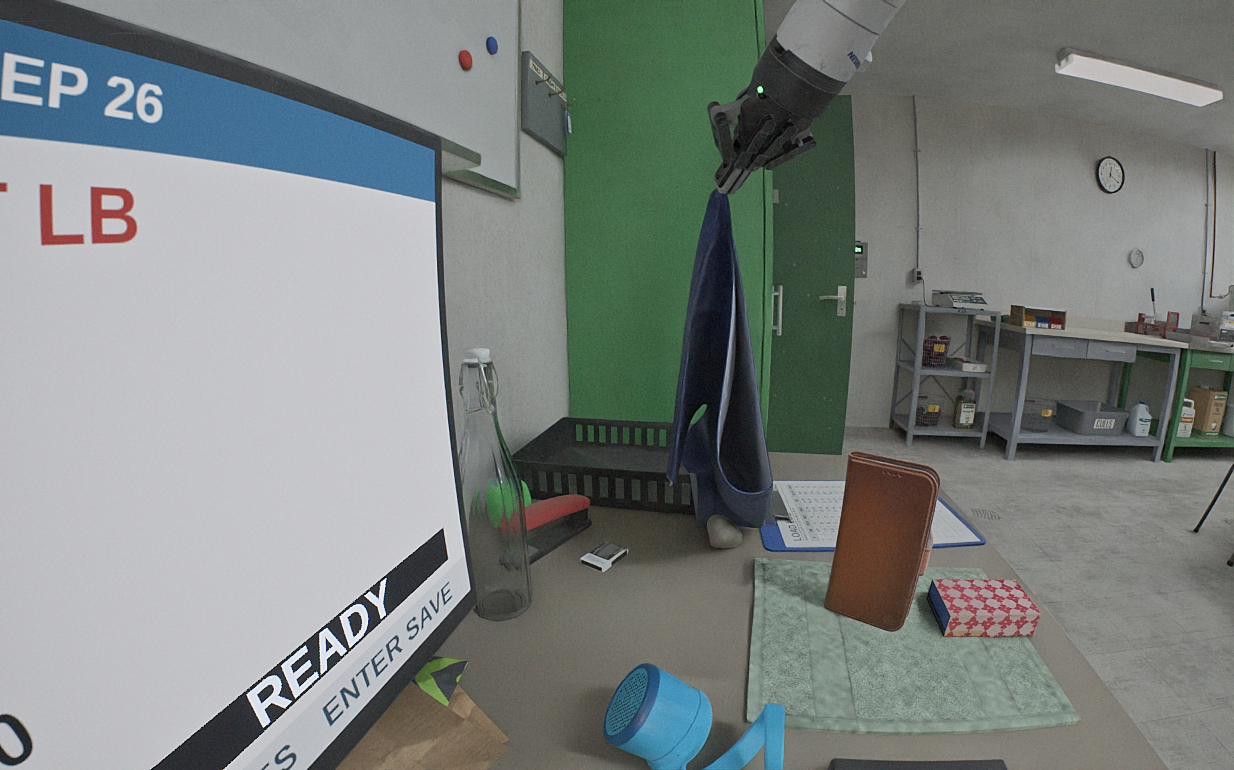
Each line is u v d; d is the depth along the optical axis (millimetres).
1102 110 2237
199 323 121
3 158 57
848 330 2270
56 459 78
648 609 467
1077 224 2719
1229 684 681
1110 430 2464
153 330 105
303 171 155
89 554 84
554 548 584
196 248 117
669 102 933
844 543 417
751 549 574
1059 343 2397
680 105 930
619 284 1052
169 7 202
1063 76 1999
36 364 72
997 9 1591
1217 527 1409
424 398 247
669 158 963
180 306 114
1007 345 2768
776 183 2254
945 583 414
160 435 109
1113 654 967
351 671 185
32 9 52
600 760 290
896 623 386
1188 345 2058
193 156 110
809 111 355
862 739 285
